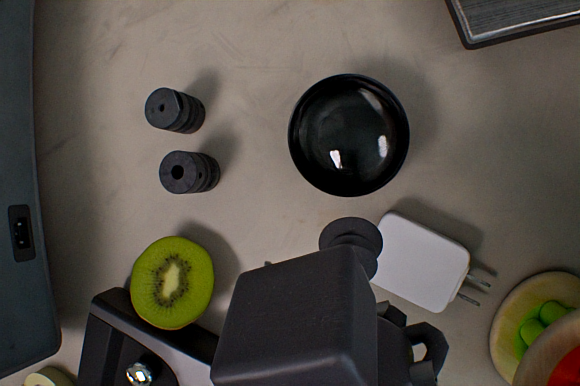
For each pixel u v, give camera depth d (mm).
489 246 267
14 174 299
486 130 266
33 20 324
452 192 272
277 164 297
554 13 210
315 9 288
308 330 92
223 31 303
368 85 249
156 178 318
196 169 269
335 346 86
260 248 301
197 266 287
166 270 284
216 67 305
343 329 89
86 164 332
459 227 272
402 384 109
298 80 292
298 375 88
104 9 326
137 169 321
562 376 179
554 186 256
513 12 216
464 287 272
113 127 326
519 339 253
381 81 280
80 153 334
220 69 304
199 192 295
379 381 105
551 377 180
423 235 252
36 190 321
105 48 326
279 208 298
